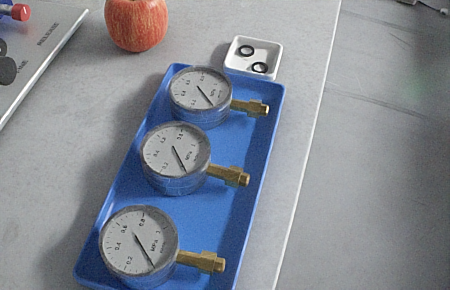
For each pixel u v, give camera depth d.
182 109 0.442
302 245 1.248
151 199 0.413
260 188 0.407
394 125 1.521
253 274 0.374
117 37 0.513
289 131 0.468
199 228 0.396
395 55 1.745
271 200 0.418
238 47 0.541
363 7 1.937
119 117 0.476
